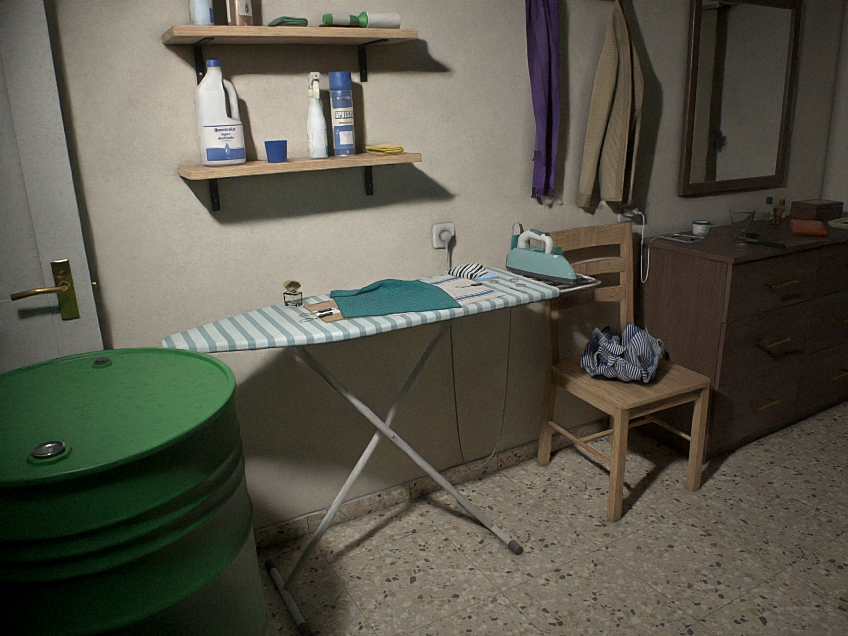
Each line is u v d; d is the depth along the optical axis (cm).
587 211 253.6
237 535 128.3
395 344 226.6
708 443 258.3
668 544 215.3
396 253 217.7
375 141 203.8
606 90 230.8
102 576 105.4
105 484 102.0
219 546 122.0
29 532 99.7
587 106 240.5
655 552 211.7
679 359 263.9
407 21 198.6
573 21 227.9
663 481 251.9
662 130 262.2
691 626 180.2
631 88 234.5
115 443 108.7
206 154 170.1
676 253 255.7
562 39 227.6
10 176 148.6
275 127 187.8
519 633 180.9
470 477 258.0
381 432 198.9
